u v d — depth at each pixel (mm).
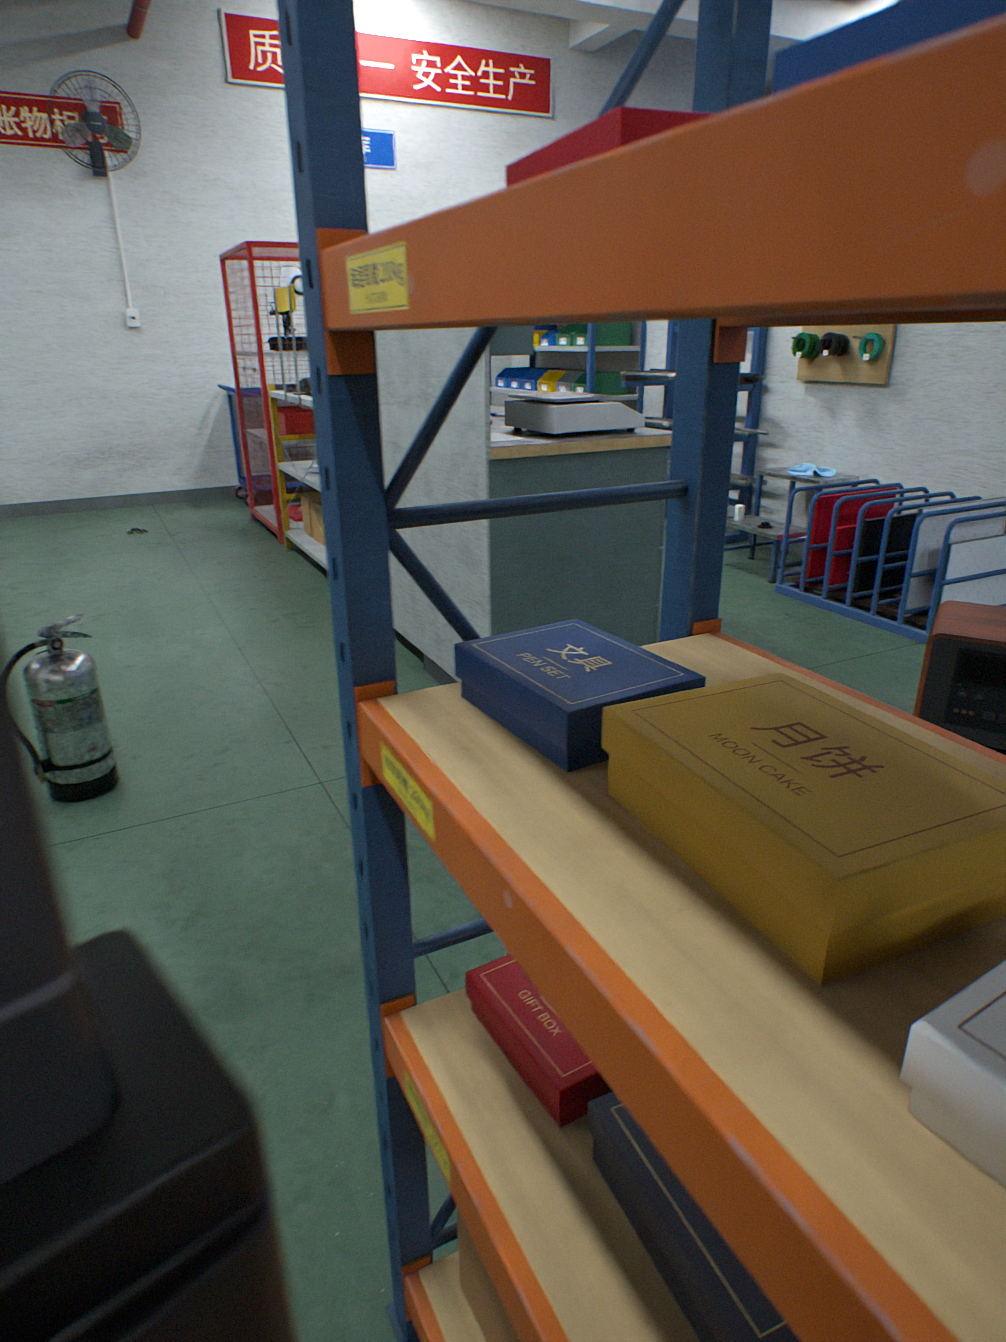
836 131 205
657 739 502
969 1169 311
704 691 569
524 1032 765
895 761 473
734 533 5138
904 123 189
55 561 4902
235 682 3134
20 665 3328
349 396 639
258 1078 1452
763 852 417
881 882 384
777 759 477
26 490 6133
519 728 646
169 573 4617
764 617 3771
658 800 510
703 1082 350
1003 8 257
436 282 429
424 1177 965
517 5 5391
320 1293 1124
